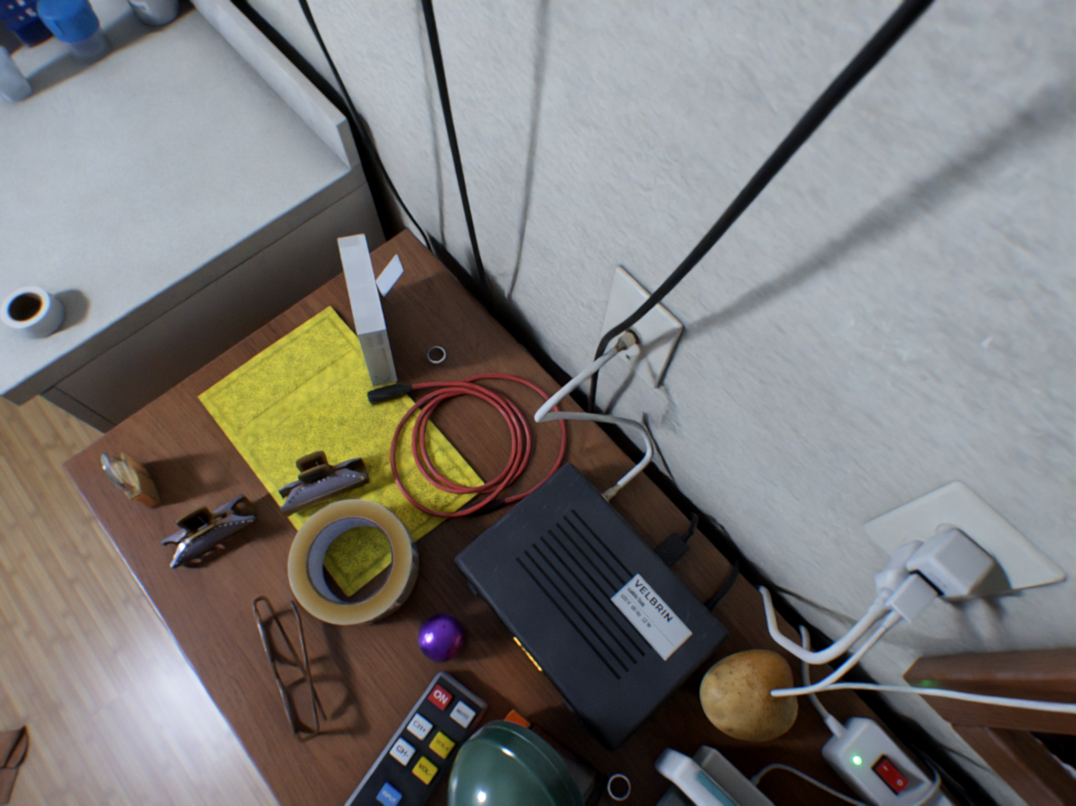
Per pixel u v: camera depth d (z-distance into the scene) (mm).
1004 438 332
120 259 763
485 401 745
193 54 877
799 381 435
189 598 668
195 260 763
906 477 411
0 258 763
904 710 630
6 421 1652
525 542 647
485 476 714
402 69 607
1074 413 293
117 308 740
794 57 290
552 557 642
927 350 335
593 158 458
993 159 252
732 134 346
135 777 1373
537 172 532
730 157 357
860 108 281
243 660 647
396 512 696
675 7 323
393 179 825
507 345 770
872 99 275
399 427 724
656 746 622
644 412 668
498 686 640
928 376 345
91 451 723
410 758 597
